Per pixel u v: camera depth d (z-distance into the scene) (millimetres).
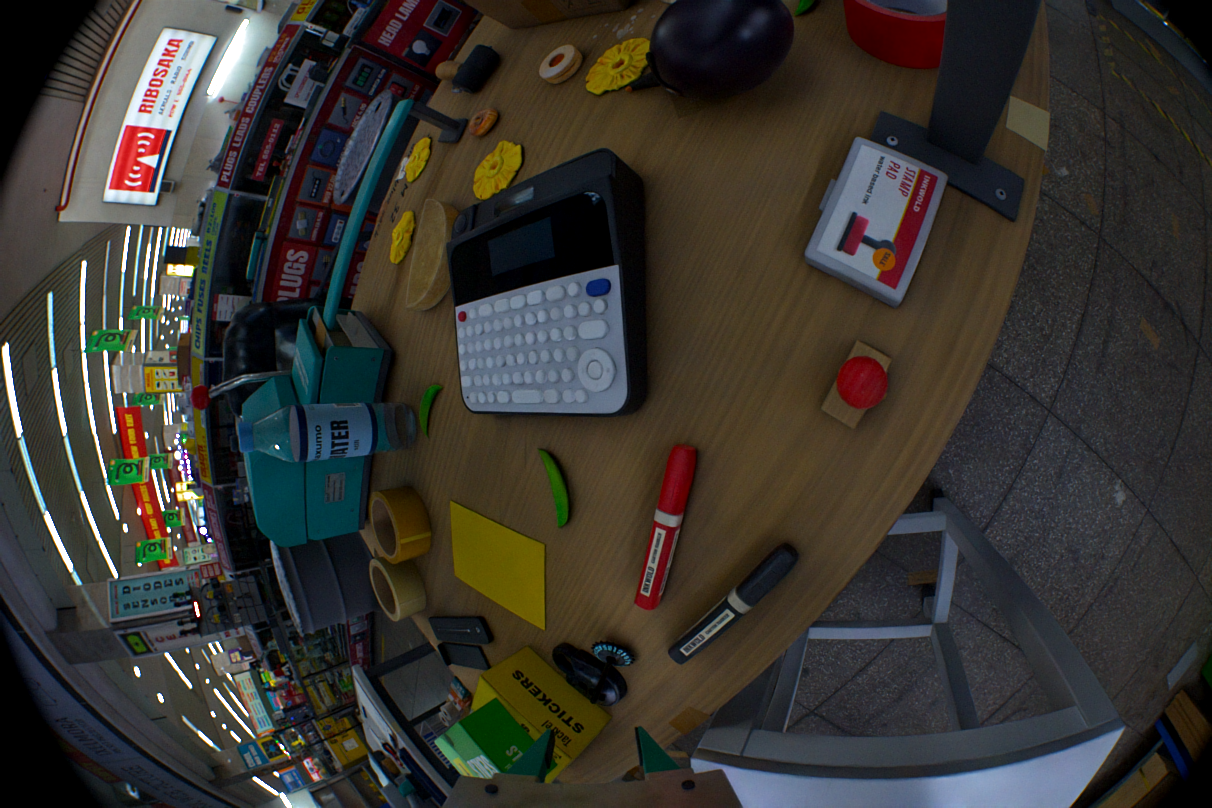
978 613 699
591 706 305
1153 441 371
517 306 284
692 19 152
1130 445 435
